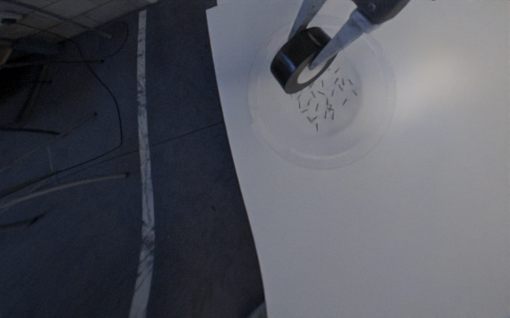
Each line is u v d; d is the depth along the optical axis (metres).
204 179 1.023
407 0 0.170
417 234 0.379
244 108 0.564
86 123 1.206
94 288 0.825
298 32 0.248
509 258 0.350
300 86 0.271
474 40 0.598
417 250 0.365
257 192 0.453
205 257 0.835
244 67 0.626
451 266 0.350
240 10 0.732
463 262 0.351
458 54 0.583
